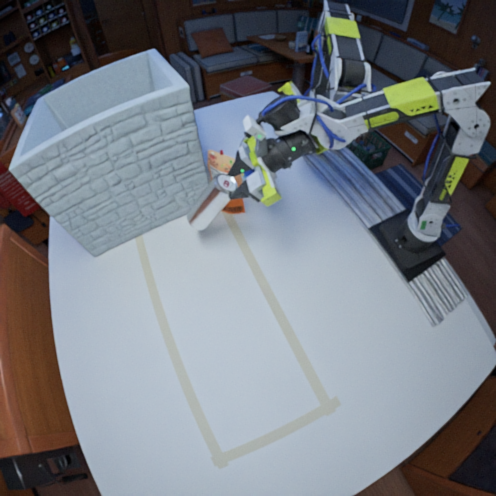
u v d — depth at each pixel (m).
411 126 1.760
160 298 0.592
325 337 0.542
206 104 2.504
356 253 0.646
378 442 0.418
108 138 0.409
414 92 0.285
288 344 0.538
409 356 0.508
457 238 1.624
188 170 0.581
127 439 0.427
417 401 0.454
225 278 0.617
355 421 0.447
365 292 0.592
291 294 0.595
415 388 0.470
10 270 0.571
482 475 0.442
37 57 1.522
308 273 0.620
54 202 0.444
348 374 0.499
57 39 1.570
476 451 0.595
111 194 0.519
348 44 0.384
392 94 0.312
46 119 0.492
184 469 0.402
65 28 1.523
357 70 0.368
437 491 0.603
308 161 0.808
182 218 0.708
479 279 1.449
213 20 2.133
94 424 0.436
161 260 0.643
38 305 0.661
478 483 0.421
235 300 0.589
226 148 0.857
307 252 0.649
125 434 0.432
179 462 0.409
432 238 0.528
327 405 0.469
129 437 0.429
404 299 0.579
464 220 1.712
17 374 0.430
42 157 0.355
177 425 0.450
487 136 1.674
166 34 2.226
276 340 0.543
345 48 0.382
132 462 0.400
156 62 0.497
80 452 0.963
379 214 0.680
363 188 0.724
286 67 2.555
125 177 0.503
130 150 0.458
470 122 0.268
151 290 0.602
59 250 0.664
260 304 0.584
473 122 0.266
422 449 0.960
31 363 0.506
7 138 0.901
